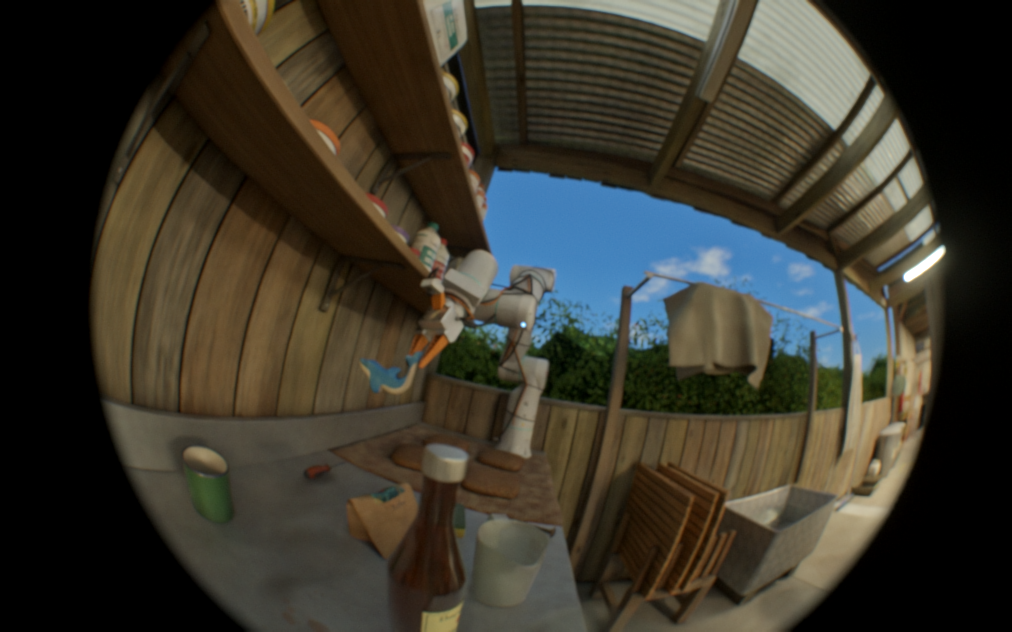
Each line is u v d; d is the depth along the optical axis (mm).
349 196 302
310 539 187
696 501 645
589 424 1161
